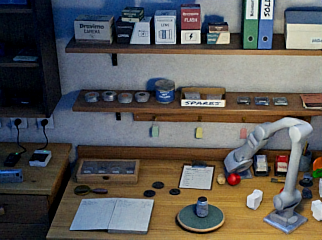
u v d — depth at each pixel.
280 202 2.534
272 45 2.624
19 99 2.859
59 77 2.949
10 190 2.760
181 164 3.079
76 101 2.852
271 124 2.502
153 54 2.863
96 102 2.838
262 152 3.058
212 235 2.556
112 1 2.750
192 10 2.588
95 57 2.892
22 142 3.147
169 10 2.667
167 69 2.896
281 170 2.944
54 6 2.781
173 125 3.043
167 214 2.696
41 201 2.783
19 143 3.138
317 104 2.755
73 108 2.800
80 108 2.797
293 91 2.905
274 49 2.579
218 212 2.657
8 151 3.064
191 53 2.604
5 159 2.992
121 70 2.915
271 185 2.892
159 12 2.642
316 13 2.654
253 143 2.615
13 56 2.752
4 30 2.844
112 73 2.926
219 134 3.049
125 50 2.619
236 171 2.816
